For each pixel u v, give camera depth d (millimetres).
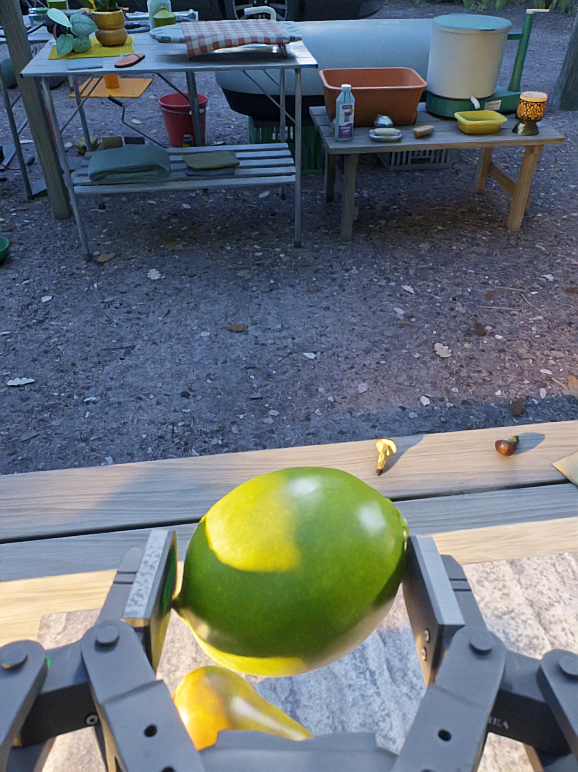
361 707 438
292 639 152
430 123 2522
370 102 2407
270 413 1758
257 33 2063
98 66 2021
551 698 126
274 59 2121
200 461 1013
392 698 443
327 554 155
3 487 970
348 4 5239
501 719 134
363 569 158
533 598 504
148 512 932
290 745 114
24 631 484
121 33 2255
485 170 2921
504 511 933
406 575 178
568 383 1858
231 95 2960
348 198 2470
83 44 2157
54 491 964
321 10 5200
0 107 4139
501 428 1074
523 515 927
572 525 563
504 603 501
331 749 113
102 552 876
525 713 132
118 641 133
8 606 501
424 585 157
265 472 994
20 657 127
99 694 121
